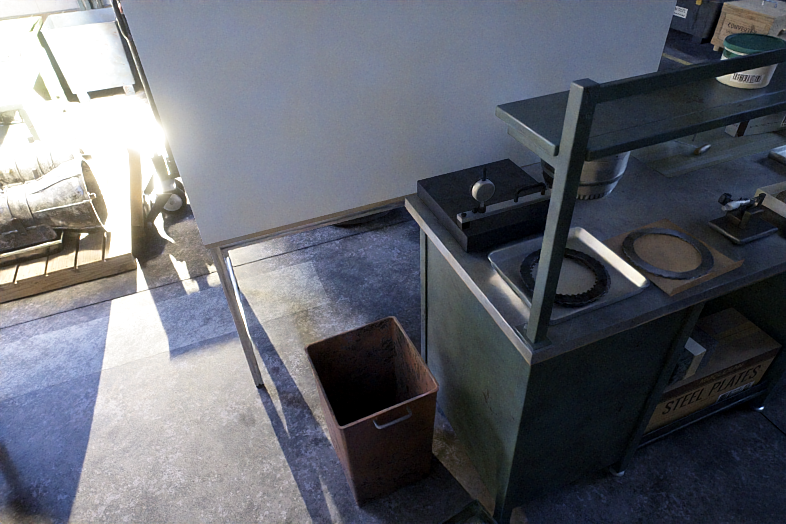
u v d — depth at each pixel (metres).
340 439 1.469
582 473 1.647
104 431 1.983
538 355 1.047
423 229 1.433
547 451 1.443
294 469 1.833
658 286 1.173
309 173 1.607
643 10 1.720
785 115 1.704
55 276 2.605
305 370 2.175
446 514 1.691
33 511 1.751
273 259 2.765
